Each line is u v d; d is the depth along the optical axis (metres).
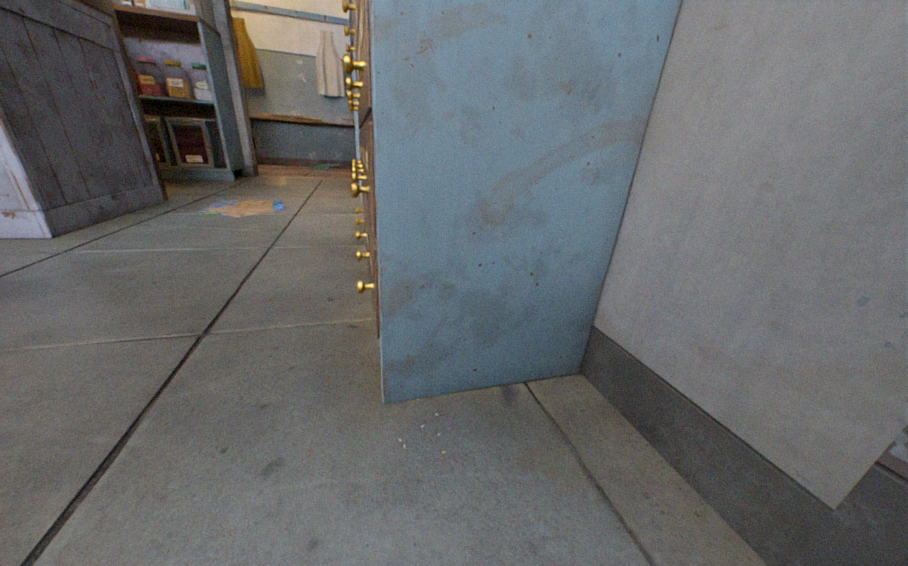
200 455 0.382
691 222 0.365
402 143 0.337
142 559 0.287
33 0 1.028
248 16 3.427
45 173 1.043
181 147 2.366
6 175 0.965
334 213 1.667
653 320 0.420
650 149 0.411
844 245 0.251
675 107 0.376
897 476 0.232
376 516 0.332
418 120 0.333
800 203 0.275
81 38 1.215
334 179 3.072
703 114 0.346
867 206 0.239
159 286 0.781
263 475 0.364
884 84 0.228
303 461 0.383
